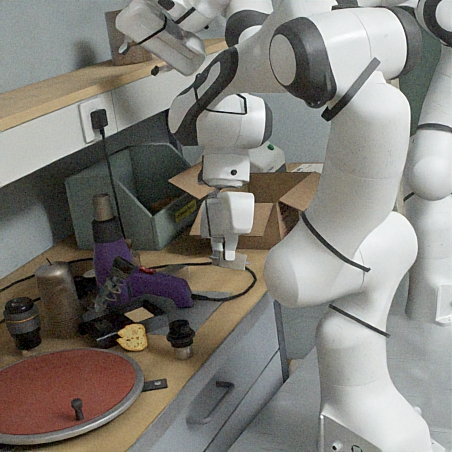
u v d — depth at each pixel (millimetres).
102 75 1917
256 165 2188
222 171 1478
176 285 1564
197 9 1546
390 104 1020
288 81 1039
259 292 1613
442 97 1590
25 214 2011
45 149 1585
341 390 1249
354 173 1065
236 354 1581
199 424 1370
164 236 1957
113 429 1179
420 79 2467
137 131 2531
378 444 1210
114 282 1442
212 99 1296
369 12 1053
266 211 1786
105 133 1774
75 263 1935
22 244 1999
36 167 1558
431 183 1565
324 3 1114
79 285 1636
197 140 1394
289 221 1865
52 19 2105
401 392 1468
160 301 1630
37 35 2046
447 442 1290
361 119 1023
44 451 1139
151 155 2219
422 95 2482
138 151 2230
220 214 1483
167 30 1600
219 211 1497
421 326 1715
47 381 1295
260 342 1698
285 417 1445
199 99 1316
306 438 1369
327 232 1133
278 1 2452
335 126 1064
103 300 1451
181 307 1579
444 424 1343
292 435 1384
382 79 1050
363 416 1235
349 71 1027
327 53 1010
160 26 1596
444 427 1334
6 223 1941
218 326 1484
